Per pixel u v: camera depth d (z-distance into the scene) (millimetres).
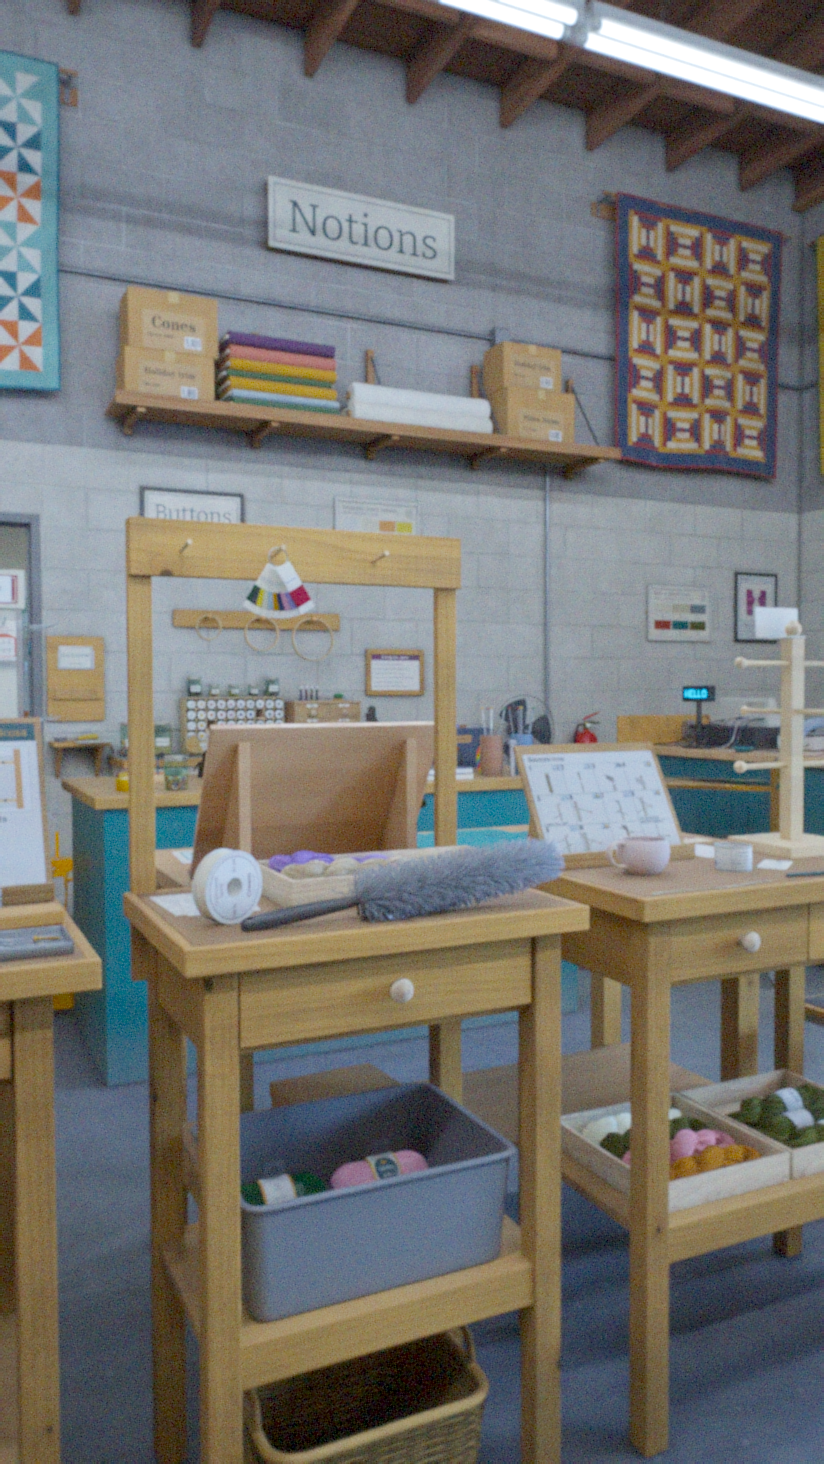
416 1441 1526
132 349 5008
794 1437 1716
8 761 1697
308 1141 1756
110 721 5342
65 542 5223
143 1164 2720
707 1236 1719
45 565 5187
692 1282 2167
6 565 8042
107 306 5276
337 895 1548
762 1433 1726
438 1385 1733
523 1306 1569
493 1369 1892
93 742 5061
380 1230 1490
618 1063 2629
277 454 5680
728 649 7080
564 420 6041
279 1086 2217
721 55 4004
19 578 3280
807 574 7266
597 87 6225
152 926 1472
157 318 5065
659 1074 1659
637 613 6745
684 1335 1989
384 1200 1488
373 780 1983
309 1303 1452
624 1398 1813
